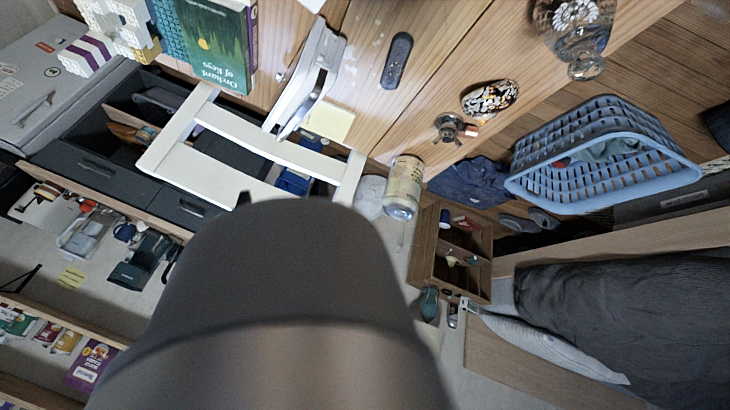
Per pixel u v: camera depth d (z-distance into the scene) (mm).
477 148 1576
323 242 82
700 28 873
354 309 54
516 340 1737
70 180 1385
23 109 1432
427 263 1887
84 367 1390
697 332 1081
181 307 69
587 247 1488
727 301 968
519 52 363
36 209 1403
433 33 380
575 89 1143
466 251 1938
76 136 1579
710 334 1061
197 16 431
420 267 1948
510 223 1984
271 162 2054
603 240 1431
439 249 2046
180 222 1434
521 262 1828
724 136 950
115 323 1573
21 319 1351
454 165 1722
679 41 915
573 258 1531
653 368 1340
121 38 549
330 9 401
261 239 82
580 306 1386
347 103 537
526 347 1713
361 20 399
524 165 1277
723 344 1103
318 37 381
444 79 429
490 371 1906
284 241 81
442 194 2024
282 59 503
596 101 1150
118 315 1592
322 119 589
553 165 1426
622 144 1088
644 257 1255
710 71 951
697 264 1054
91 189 1389
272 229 85
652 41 938
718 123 973
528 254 1804
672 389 1588
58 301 1555
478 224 2157
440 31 375
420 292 2089
